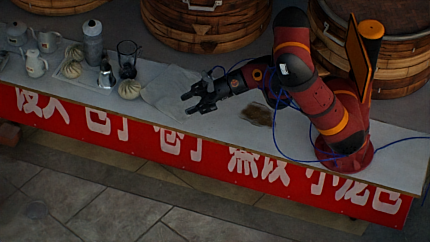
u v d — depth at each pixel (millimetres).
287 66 2625
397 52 3270
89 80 3486
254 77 3099
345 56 3344
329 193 3830
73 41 3612
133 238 3955
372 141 3350
